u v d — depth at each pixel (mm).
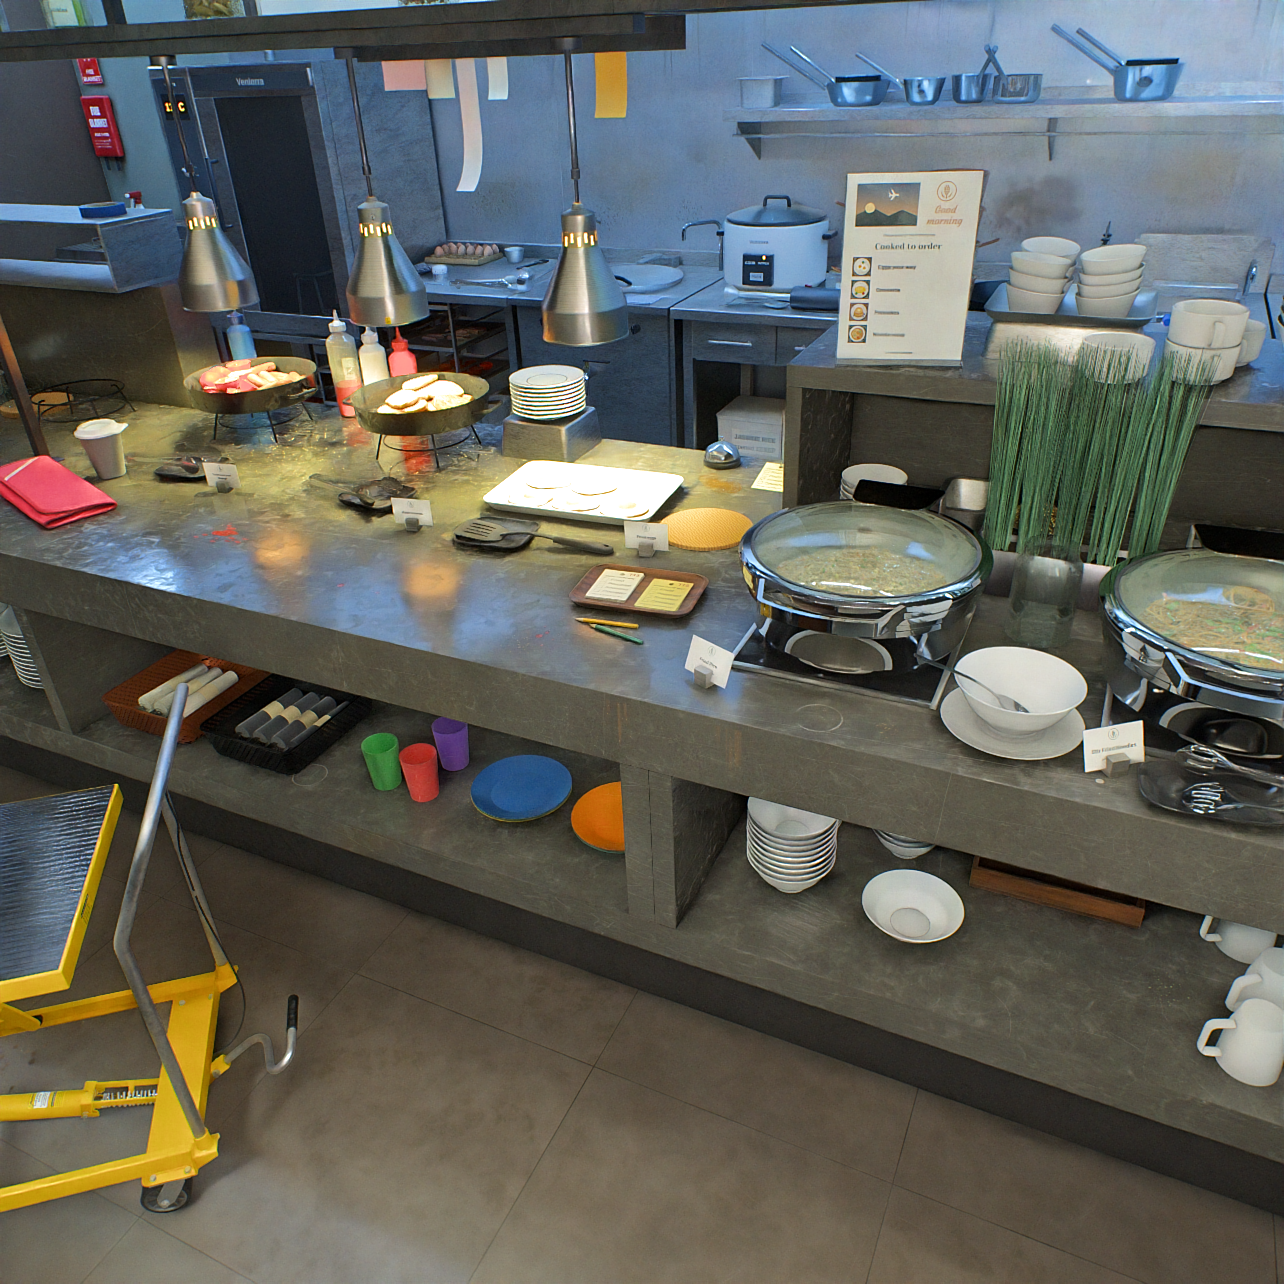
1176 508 1999
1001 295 1884
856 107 3701
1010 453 1644
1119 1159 1841
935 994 1605
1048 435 1596
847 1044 2007
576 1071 2042
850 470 2019
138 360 2881
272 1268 1735
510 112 4552
